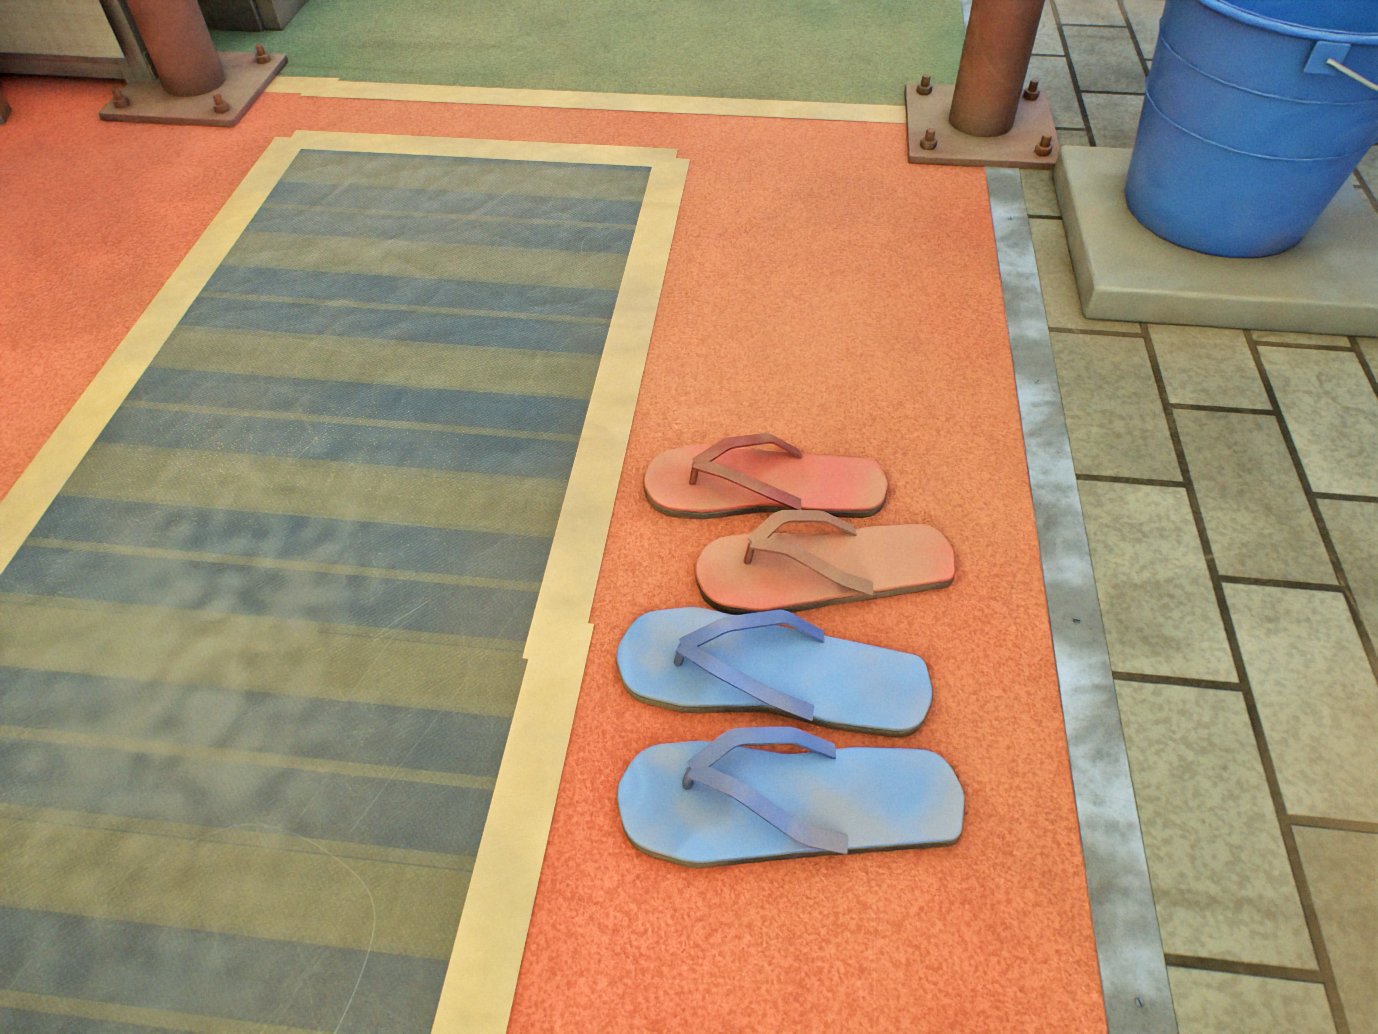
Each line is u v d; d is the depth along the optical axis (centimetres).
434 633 82.8
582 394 101.6
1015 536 89.1
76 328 109.4
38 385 103.4
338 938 66.9
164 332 108.6
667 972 65.4
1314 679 79.1
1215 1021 63.1
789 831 67.6
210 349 106.8
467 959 65.9
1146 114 106.8
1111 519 90.1
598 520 90.5
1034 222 120.7
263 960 66.1
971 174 128.0
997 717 77.4
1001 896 68.4
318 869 70.0
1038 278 113.3
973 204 123.6
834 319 109.2
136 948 66.6
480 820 72.2
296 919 67.8
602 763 75.1
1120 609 83.7
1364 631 82.0
